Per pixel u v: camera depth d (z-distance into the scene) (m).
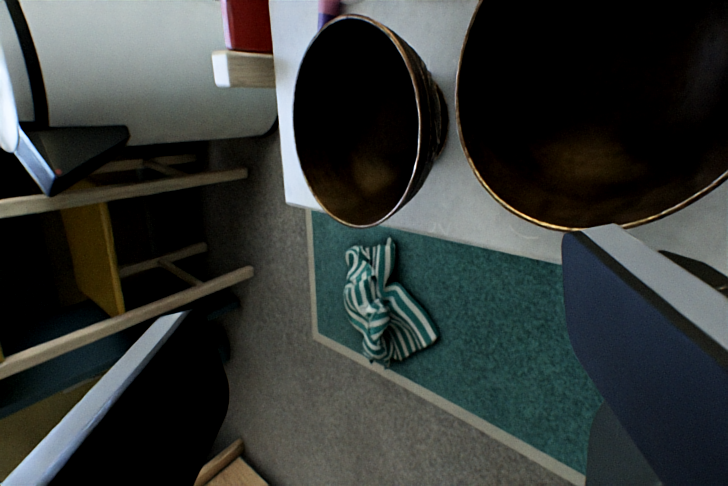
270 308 1.484
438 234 0.345
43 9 0.782
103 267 1.209
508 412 0.910
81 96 0.831
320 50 0.291
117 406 0.060
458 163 0.319
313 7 0.386
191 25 0.975
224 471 1.760
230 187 1.490
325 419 1.392
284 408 1.557
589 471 0.514
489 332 0.896
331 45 0.290
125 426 0.061
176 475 0.070
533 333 0.832
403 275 1.023
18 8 0.758
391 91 0.317
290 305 1.396
